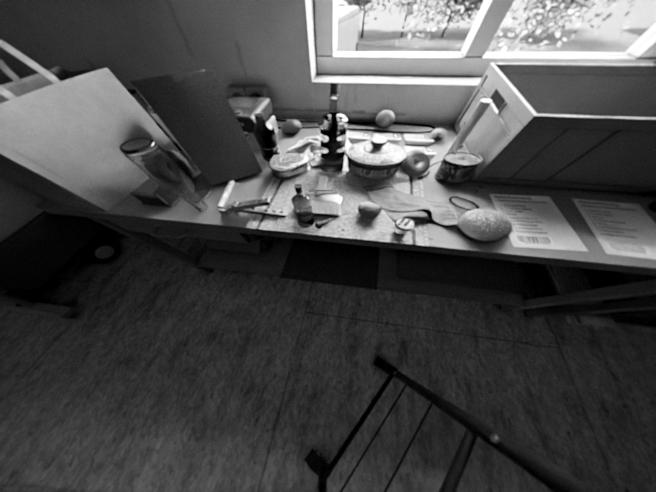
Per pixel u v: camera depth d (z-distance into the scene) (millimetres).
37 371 1035
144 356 1061
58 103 447
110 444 869
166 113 449
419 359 1020
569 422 871
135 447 862
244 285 1278
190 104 448
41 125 429
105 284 1308
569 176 530
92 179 522
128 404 947
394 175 624
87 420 917
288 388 966
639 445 825
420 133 772
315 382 977
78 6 632
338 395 945
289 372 1003
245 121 614
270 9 580
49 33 709
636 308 717
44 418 926
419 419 889
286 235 531
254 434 875
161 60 739
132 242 1501
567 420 874
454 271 1099
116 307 1218
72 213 598
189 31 651
